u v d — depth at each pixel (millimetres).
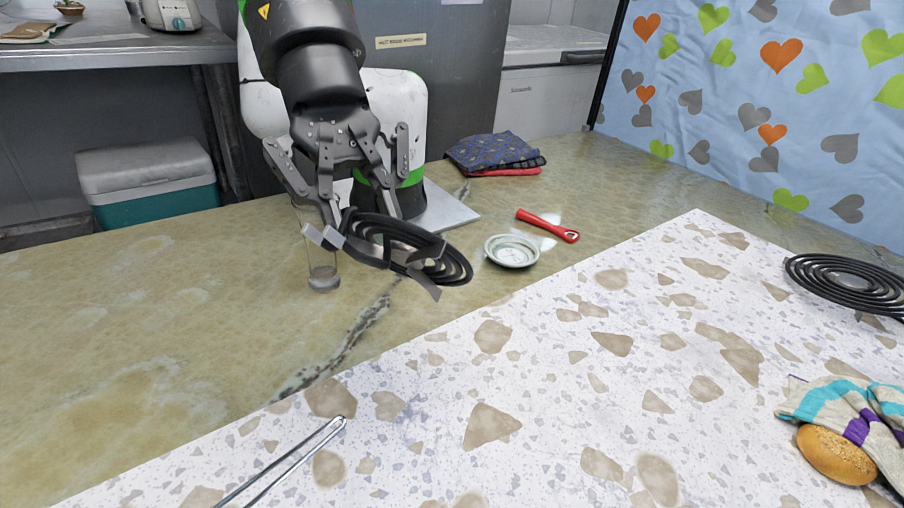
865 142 888
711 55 1065
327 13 373
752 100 1024
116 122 1568
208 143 1694
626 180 1093
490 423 495
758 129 1031
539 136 1966
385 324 611
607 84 1308
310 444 456
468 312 646
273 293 643
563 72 1840
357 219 380
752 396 560
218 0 1466
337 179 1343
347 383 522
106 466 422
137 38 1102
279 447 450
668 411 530
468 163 1030
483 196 954
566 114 1994
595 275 746
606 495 439
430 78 1345
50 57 957
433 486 432
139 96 1567
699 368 592
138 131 1620
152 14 1139
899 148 851
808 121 952
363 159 397
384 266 372
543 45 1795
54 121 1470
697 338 640
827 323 695
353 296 653
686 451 488
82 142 1542
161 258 686
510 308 658
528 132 1911
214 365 529
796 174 997
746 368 599
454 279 431
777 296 743
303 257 720
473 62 1405
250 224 785
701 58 1084
